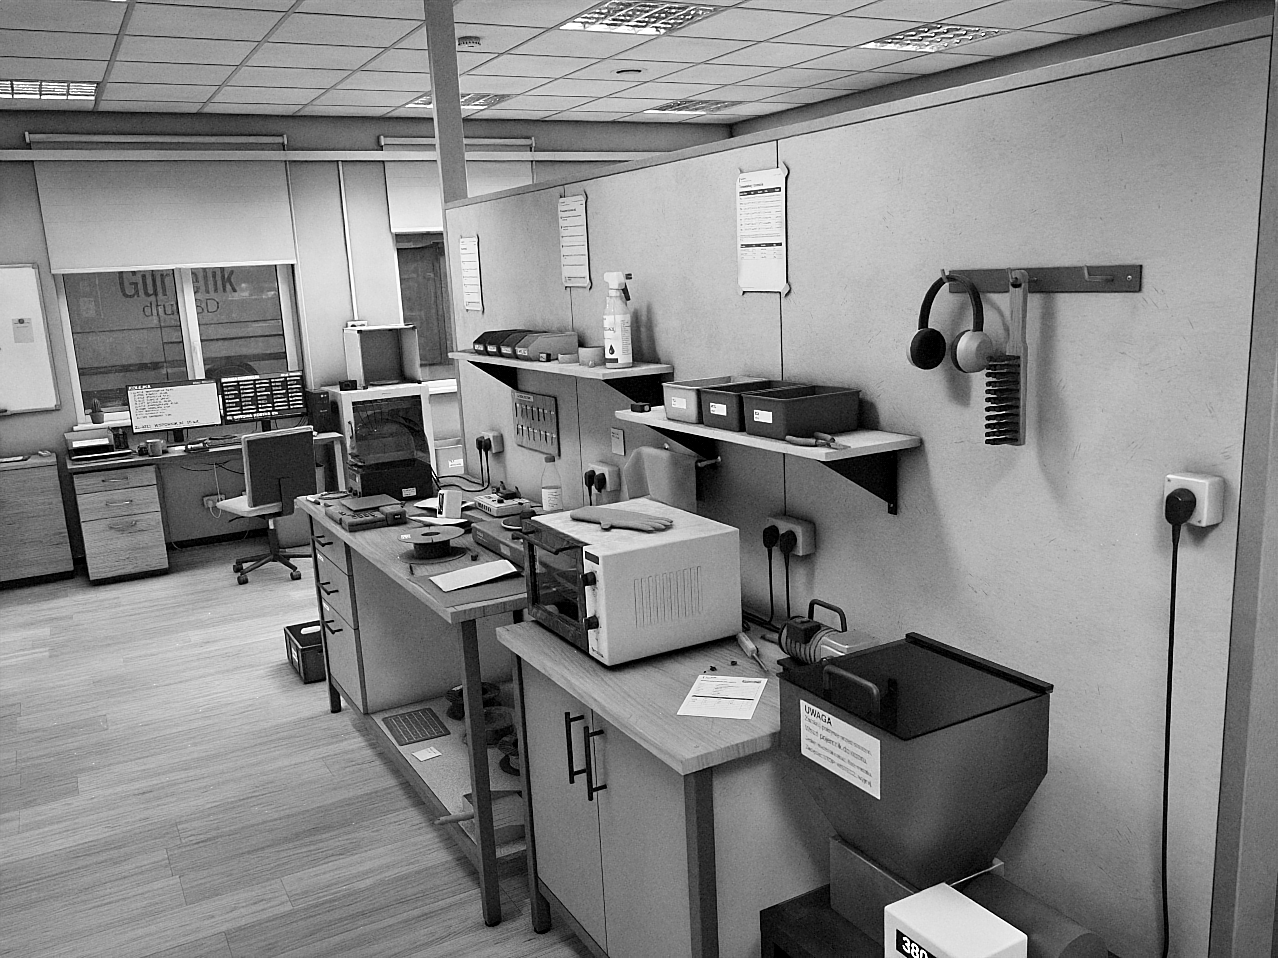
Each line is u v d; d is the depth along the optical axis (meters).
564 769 2.539
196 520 7.334
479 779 2.806
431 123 7.672
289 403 7.245
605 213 3.128
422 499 4.054
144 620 5.759
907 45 5.906
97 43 4.853
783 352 2.478
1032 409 1.875
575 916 2.617
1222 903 1.686
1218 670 1.638
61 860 3.354
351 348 7.345
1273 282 1.477
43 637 5.561
